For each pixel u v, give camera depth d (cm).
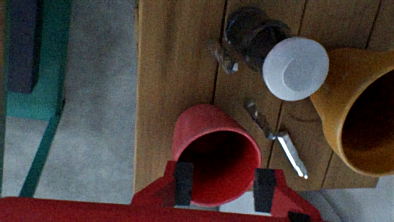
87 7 124.8
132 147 152.1
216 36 43.9
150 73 44.4
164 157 50.1
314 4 44.6
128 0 126.2
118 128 147.0
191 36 43.3
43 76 117.2
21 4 97.7
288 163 54.9
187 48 43.9
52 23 110.8
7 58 47.1
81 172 152.6
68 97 137.3
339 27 46.6
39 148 106.1
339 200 87.7
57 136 143.4
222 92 47.4
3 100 48.3
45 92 119.6
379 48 49.1
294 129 52.3
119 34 130.7
